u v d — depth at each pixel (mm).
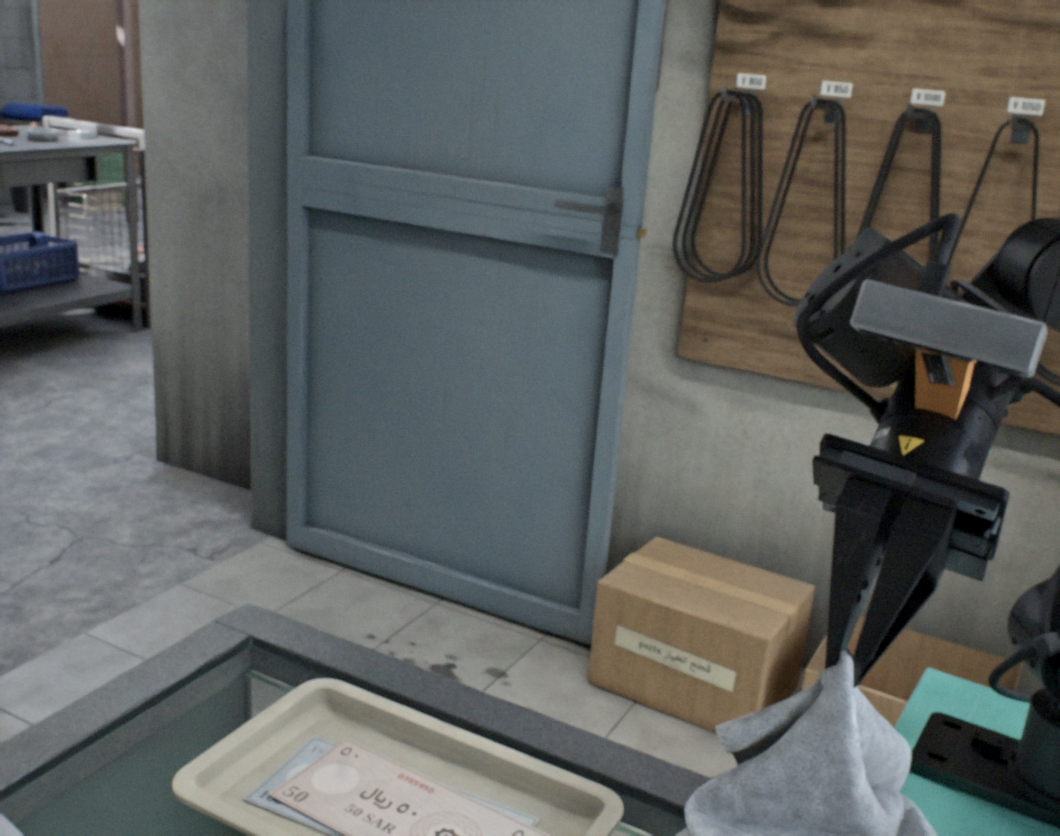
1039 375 2147
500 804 672
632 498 2785
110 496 3320
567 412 2581
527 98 2428
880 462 611
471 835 644
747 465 2613
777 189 2275
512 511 2724
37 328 4912
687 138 2486
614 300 2423
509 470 2698
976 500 592
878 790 652
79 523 3136
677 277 2580
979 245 2221
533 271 2529
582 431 2575
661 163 2530
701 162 2452
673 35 2444
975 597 2432
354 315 2797
